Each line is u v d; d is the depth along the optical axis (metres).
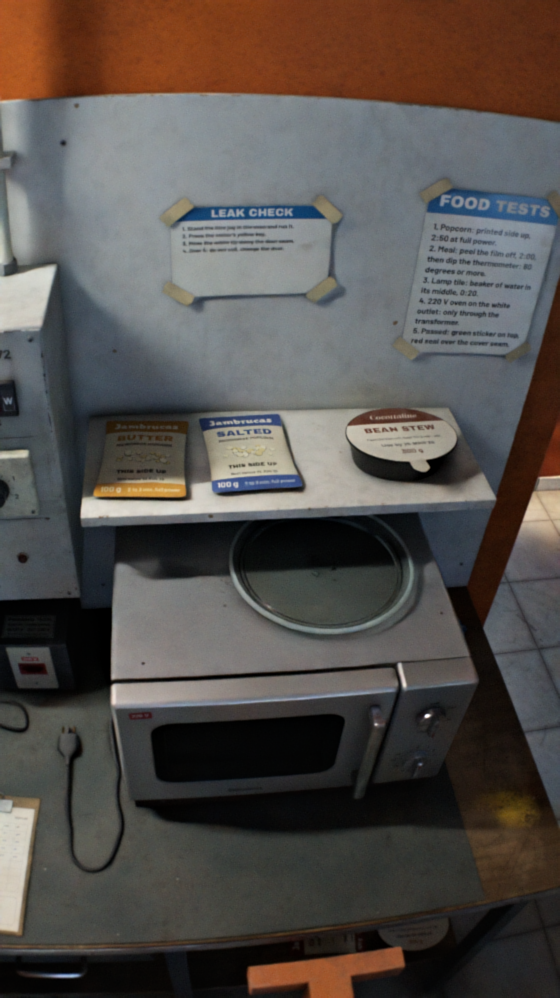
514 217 1.044
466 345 1.180
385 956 0.953
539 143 0.973
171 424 1.150
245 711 0.963
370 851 1.110
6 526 1.043
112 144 0.904
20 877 1.021
